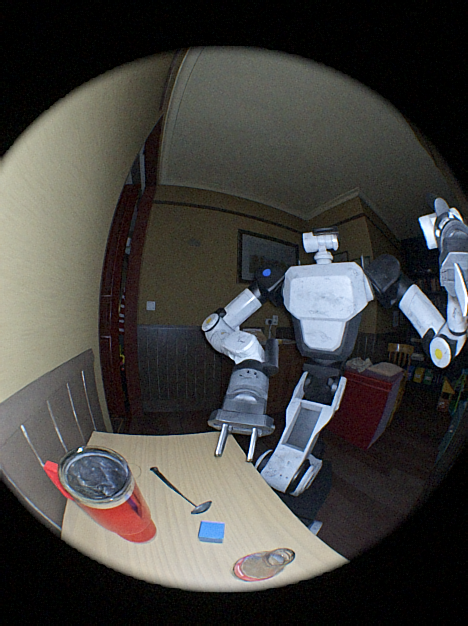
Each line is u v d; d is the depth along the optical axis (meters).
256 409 0.303
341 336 0.434
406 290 0.279
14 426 0.068
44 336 0.214
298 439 0.468
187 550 0.077
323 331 0.467
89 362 0.416
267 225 2.019
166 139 0.915
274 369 0.377
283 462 0.402
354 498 0.413
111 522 0.056
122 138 0.299
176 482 0.246
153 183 1.406
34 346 0.178
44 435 0.136
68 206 0.220
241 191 1.820
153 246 1.613
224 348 0.491
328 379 0.502
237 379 0.353
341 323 0.424
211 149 1.122
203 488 0.238
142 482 0.223
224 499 0.210
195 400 1.790
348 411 1.091
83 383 0.364
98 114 0.104
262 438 1.310
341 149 0.779
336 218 1.715
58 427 0.190
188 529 0.127
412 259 1.706
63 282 0.282
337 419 1.178
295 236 2.168
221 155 1.210
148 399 1.634
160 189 1.579
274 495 0.211
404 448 0.583
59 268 0.255
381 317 1.393
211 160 1.286
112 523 0.056
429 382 1.232
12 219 0.074
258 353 0.407
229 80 0.304
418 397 1.206
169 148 1.049
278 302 0.673
